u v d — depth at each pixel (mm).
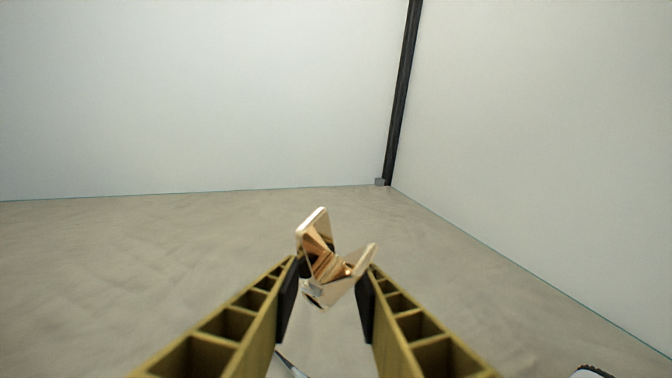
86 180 529
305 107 658
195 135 579
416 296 346
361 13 622
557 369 261
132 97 507
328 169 760
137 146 542
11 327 247
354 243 466
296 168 716
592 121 341
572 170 366
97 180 537
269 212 558
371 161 815
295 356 247
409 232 532
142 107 519
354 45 646
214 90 560
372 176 841
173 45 501
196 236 436
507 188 461
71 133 490
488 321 315
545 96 393
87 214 471
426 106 658
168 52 502
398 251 454
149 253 378
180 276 338
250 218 521
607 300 337
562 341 297
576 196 363
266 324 52
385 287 74
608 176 329
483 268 428
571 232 371
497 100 469
